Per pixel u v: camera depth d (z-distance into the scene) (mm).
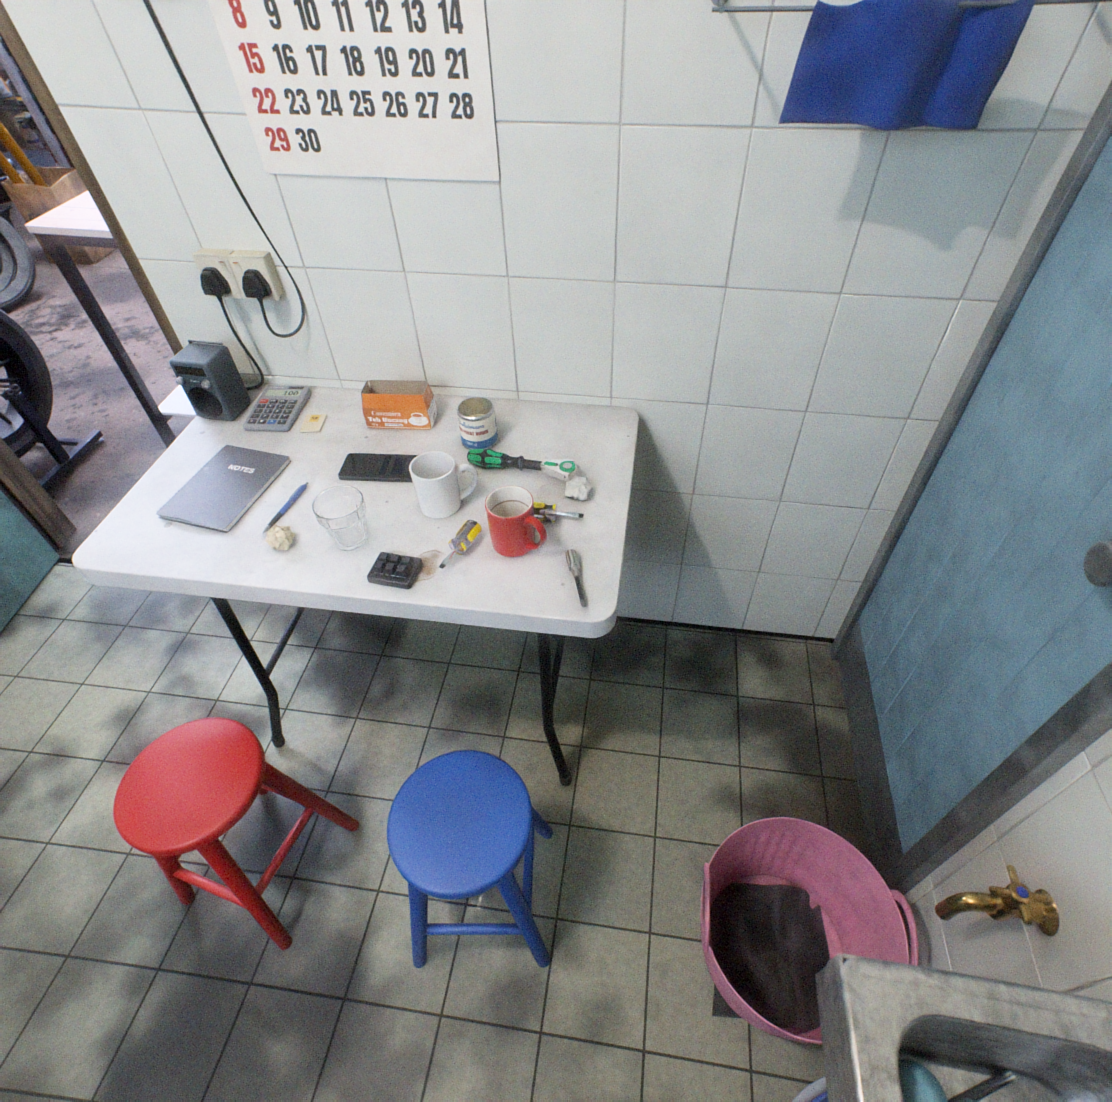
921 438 1359
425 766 1181
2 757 1682
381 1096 1214
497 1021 1286
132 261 1323
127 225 1265
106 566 1117
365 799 1589
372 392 1377
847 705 1702
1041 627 925
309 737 1702
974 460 1158
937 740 1199
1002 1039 627
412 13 955
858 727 1606
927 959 1200
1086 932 818
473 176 1104
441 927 1254
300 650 1887
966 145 982
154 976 1350
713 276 1177
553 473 1230
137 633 1938
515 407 1411
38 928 1416
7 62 3886
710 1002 1301
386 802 1583
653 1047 1254
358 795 1596
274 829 1544
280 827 1546
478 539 1146
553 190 1108
